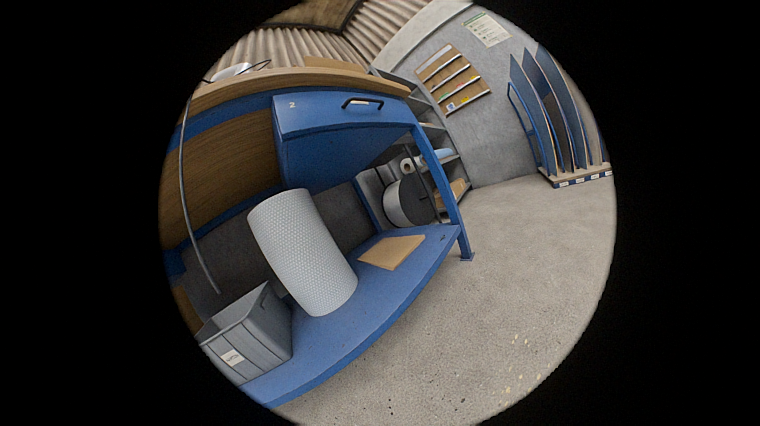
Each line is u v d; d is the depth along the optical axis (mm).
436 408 89
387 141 508
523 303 224
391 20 738
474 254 567
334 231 903
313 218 400
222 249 424
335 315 325
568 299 112
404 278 380
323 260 373
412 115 458
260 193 573
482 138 1182
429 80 1162
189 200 162
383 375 223
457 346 236
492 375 109
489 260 474
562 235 270
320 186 660
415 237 600
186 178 113
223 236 441
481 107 997
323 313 339
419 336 326
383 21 797
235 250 482
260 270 562
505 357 131
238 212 486
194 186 159
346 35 1230
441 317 361
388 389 174
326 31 1051
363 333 234
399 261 468
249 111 155
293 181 400
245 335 128
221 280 375
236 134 190
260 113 198
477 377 125
